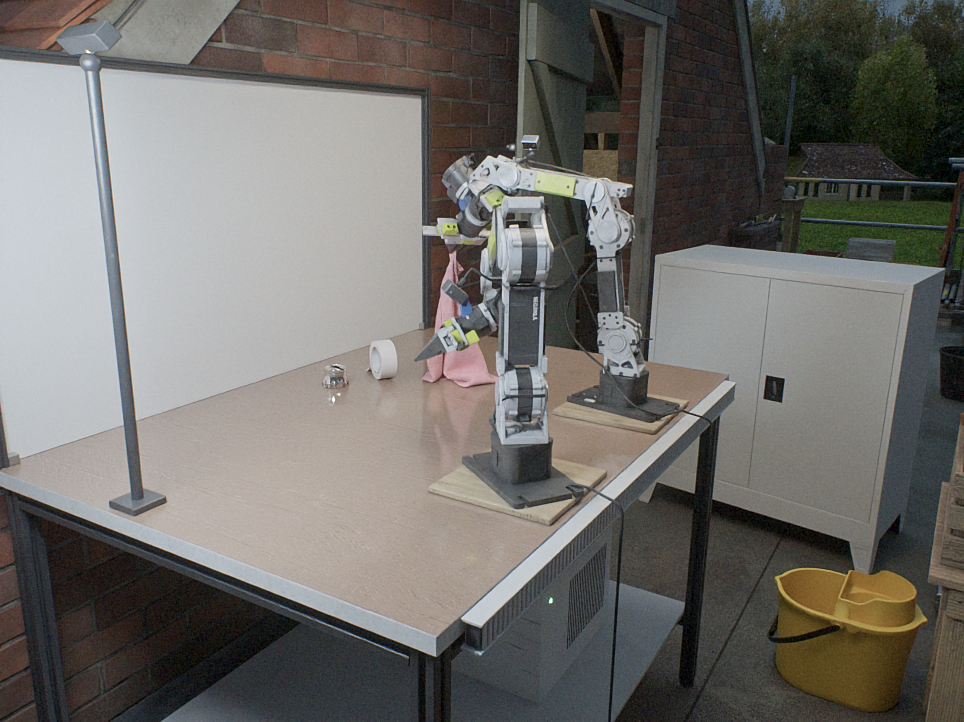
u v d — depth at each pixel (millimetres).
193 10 1672
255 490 1334
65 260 1463
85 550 1672
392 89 2155
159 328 1656
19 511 1411
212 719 1758
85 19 1485
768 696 2213
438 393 1846
